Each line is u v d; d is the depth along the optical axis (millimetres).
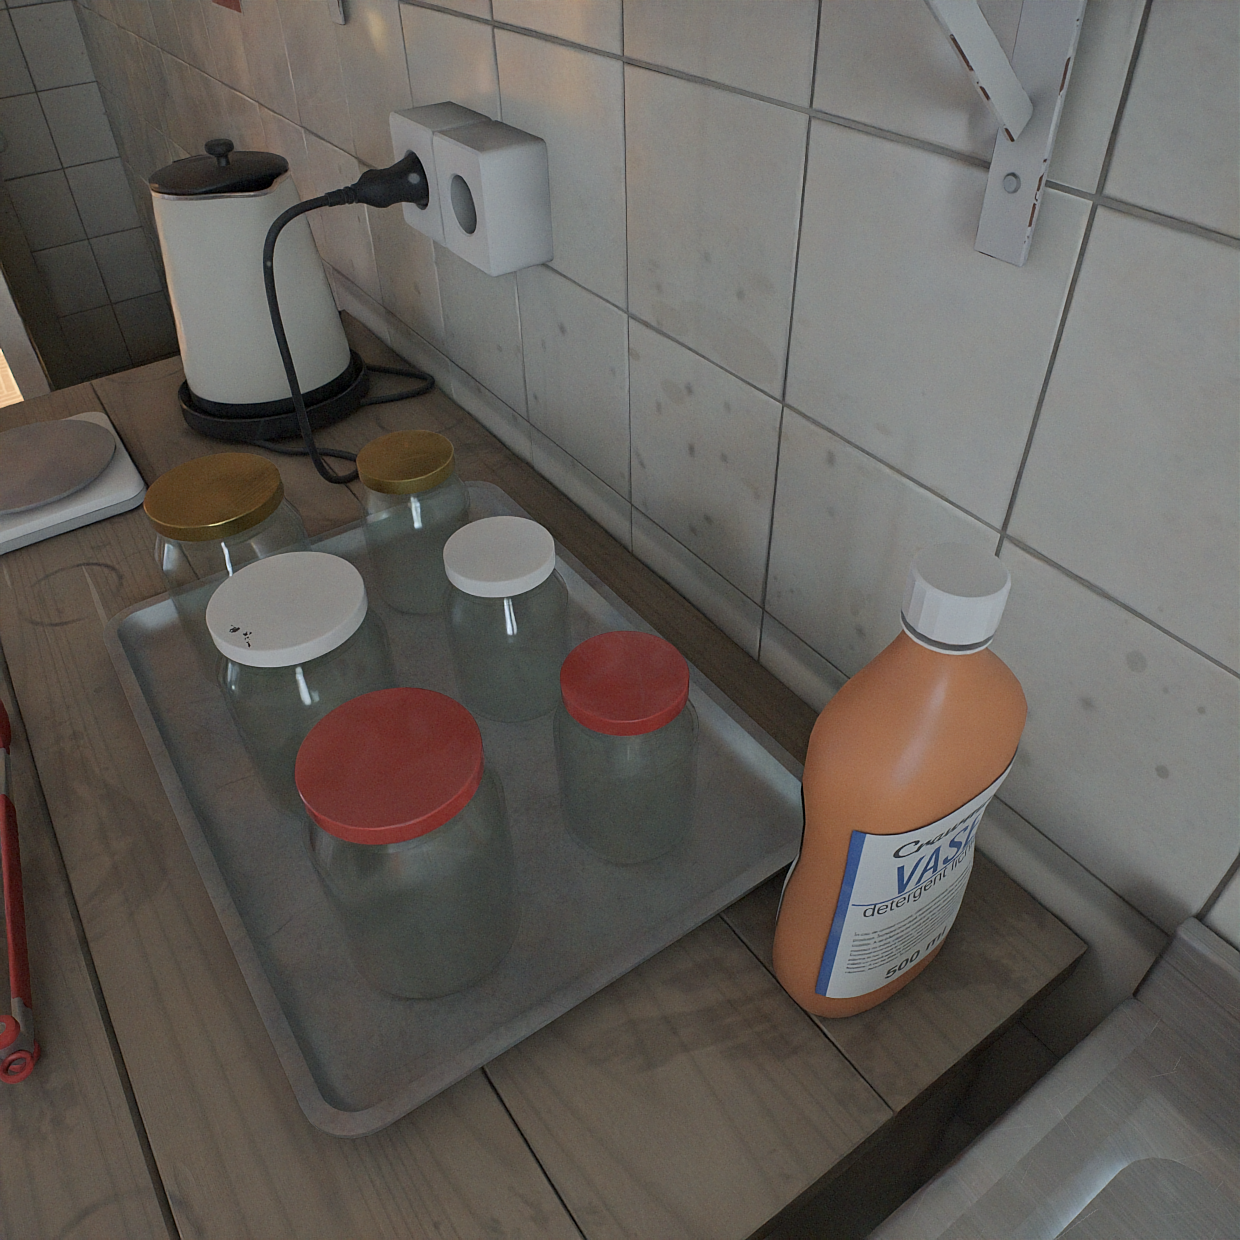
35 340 2149
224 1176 421
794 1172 419
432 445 661
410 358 1020
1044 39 331
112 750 613
